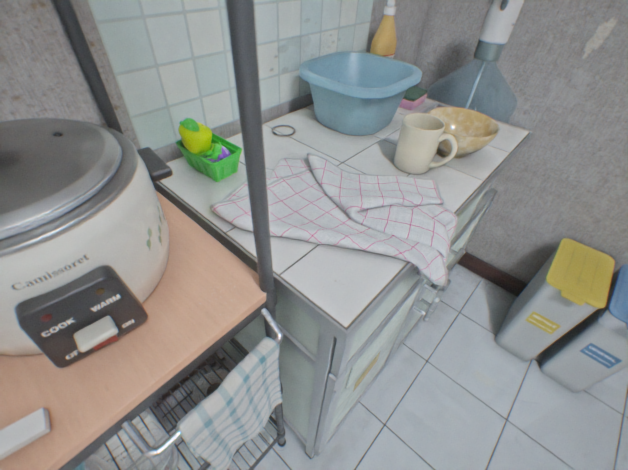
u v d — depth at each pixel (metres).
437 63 1.197
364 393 1.016
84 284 0.289
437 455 1.000
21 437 0.283
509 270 1.426
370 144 0.729
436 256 0.500
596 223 1.112
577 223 1.151
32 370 0.342
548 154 1.105
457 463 0.987
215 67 0.642
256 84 0.242
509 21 0.835
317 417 0.696
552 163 1.110
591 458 1.010
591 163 1.037
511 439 1.040
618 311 0.920
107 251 0.308
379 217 0.532
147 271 0.368
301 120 0.806
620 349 0.954
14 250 0.250
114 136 0.380
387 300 0.512
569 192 1.119
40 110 0.473
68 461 0.301
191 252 0.472
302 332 0.527
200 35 0.589
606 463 1.002
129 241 0.330
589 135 1.005
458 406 1.106
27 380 0.335
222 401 0.378
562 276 1.008
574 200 1.121
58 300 0.278
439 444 1.022
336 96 0.696
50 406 0.318
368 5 0.884
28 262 0.260
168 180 0.600
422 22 1.137
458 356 1.237
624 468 0.994
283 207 0.549
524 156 1.158
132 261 0.341
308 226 0.510
